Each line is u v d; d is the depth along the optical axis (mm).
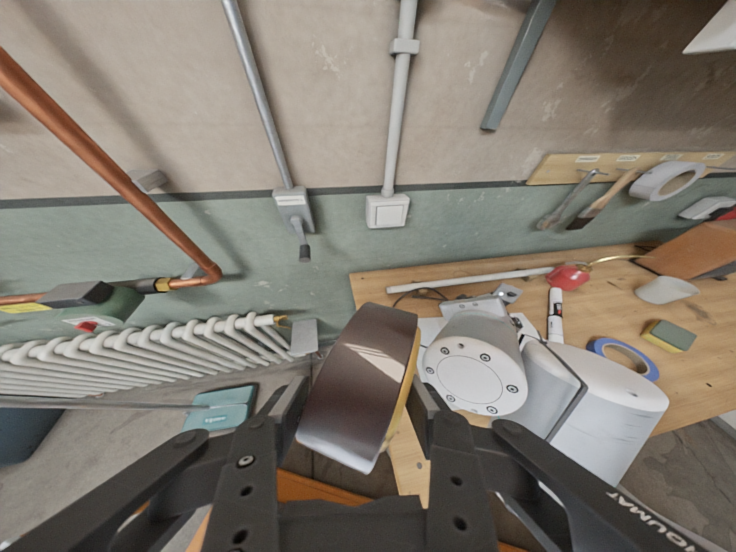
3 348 587
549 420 187
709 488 854
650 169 540
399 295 623
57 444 909
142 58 249
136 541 51
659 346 508
